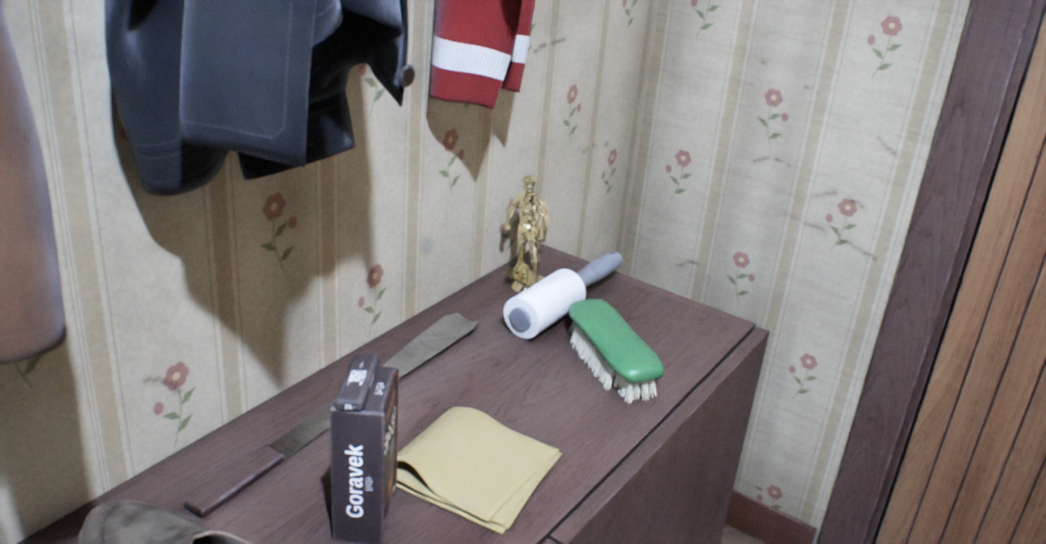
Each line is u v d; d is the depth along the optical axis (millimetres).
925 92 1232
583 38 1265
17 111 482
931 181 1252
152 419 841
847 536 1510
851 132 1307
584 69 1294
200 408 888
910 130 1260
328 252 972
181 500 819
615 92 1392
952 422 1361
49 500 773
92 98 692
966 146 1211
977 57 1168
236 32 603
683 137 1461
